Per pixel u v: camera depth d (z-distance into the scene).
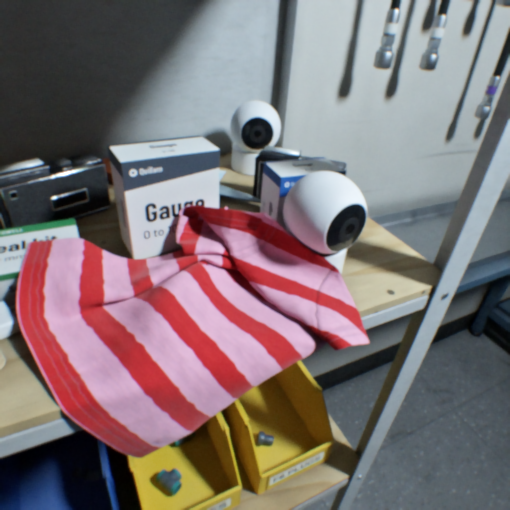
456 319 1.631
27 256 0.330
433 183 1.040
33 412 0.250
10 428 0.244
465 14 0.781
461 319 1.652
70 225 0.382
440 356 1.582
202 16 0.555
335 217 0.334
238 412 0.600
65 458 0.625
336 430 0.715
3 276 0.313
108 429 0.276
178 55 0.569
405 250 0.463
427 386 1.448
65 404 0.256
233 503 0.580
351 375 1.443
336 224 0.337
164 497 0.590
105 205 0.479
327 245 0.349
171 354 0.291
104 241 0.425
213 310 0.332
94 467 0.618
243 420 0.583
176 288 0.327
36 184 0.405
